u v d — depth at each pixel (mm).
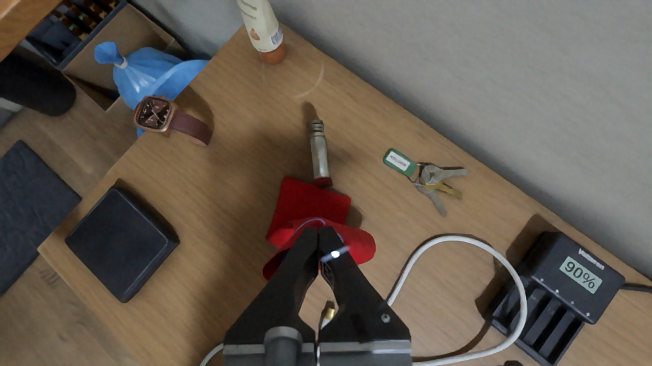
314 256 175
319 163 282
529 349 271
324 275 181
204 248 337
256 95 368
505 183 322
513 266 306
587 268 273
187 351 318
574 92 198
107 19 1169
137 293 334
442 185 323
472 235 315
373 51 321
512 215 316
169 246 325
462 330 299
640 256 297
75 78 1194
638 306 290
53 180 1310
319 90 362
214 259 334
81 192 1299
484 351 283
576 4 155
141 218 332
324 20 337
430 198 324
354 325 130
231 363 121
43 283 1236
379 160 339
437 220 321
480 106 275
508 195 320
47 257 351
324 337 126
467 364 293
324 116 355
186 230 343
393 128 345
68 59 1149
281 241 310
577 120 215
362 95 356
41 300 1224
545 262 277
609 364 283
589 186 264
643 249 285
